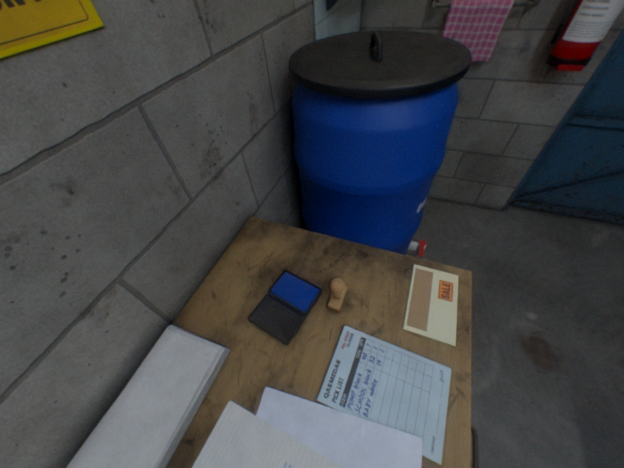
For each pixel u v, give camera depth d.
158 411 0.463
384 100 0.573
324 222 0.907
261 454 0.431
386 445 0.424
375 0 1.300
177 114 0.483
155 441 0.436
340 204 0.798
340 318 0.572
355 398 0.468
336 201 0.797
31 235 0.329
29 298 0.342
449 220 1.856
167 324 0.588
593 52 1.064
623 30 1.084
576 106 1.346
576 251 1.618
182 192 0.538
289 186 1.036
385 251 0.678
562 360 1.241
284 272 0.650
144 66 0.408
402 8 1.285
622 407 1.111
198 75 0.506
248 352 0.539
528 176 1.706
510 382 1.199
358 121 0.603
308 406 0.469
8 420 0.352
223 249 0.720
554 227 1.749
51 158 0.329
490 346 1.303
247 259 0.694
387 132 0.603
